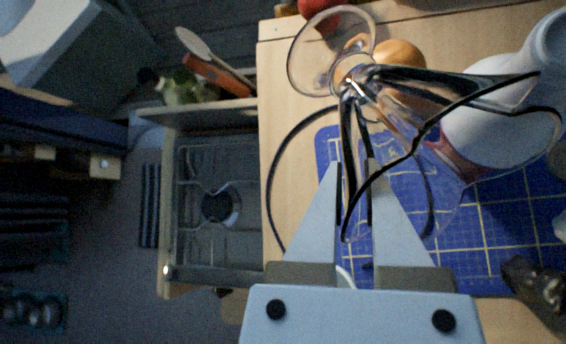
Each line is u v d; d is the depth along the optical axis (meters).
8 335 1.996
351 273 0.455
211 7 1.750
